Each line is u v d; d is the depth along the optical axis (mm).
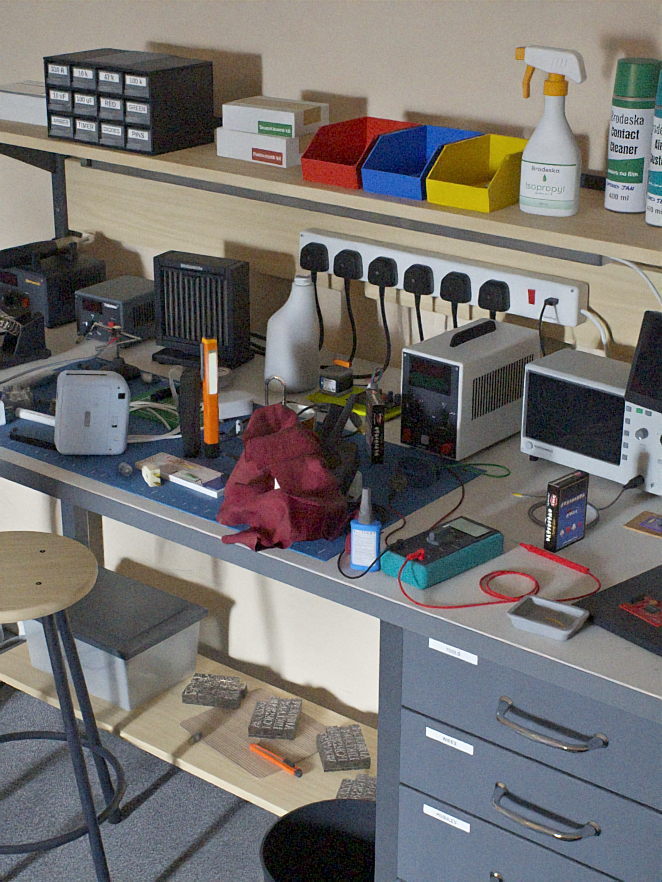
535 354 2365
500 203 2182
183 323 2662
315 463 2004
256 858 2865
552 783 1851
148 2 2821
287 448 2048
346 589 1926
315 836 2533
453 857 1992
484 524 2089
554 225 2102
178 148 2556
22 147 2952
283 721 2900
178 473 2218
